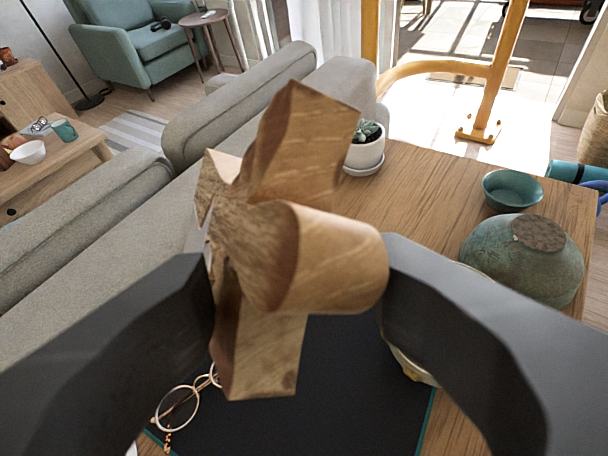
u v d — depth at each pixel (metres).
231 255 0.098
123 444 0.064
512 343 0.052
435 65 1.730
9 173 1.446
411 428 0.333
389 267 0.080
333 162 0.104
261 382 0.100
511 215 0.423
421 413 0.341
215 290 0.111
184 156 0.692
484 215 0.514
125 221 0.556
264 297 0.072
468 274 0.073
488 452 0.313
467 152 1.780
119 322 0.067
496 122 1.875
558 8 3.079
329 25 2.137
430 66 1.736
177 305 0.078
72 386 0.054
